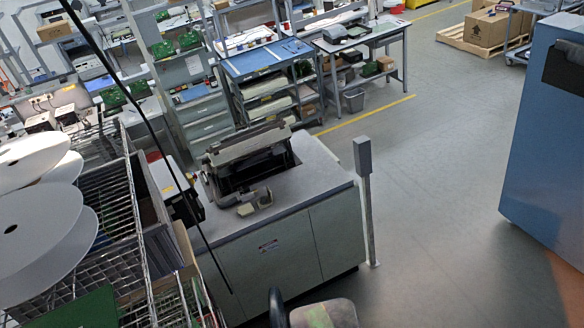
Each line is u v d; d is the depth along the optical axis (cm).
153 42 428.4
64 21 396.1
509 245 301.5
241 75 404.5
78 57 604.3
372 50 532.0
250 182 264.9
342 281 303.1
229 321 267.8
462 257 300.6
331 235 264.7
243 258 241.6
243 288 256.1
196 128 408.6
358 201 257.9
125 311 145.3
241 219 239.1
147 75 440.5
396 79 513.0
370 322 273.1
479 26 530.5
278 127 240.5
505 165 370.4
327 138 458.1
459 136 417.0
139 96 422.4
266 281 261.9
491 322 258.2
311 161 272.0
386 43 457.5
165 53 388.0
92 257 108.8
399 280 294.9
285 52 430.7
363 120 474.3
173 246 122.5
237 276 247.8
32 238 87.6
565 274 275.0
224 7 445.0
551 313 255.8
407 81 529.7
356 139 239.8
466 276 287.5
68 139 122.5
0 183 108.9
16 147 124.6
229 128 420.6
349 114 490.6
